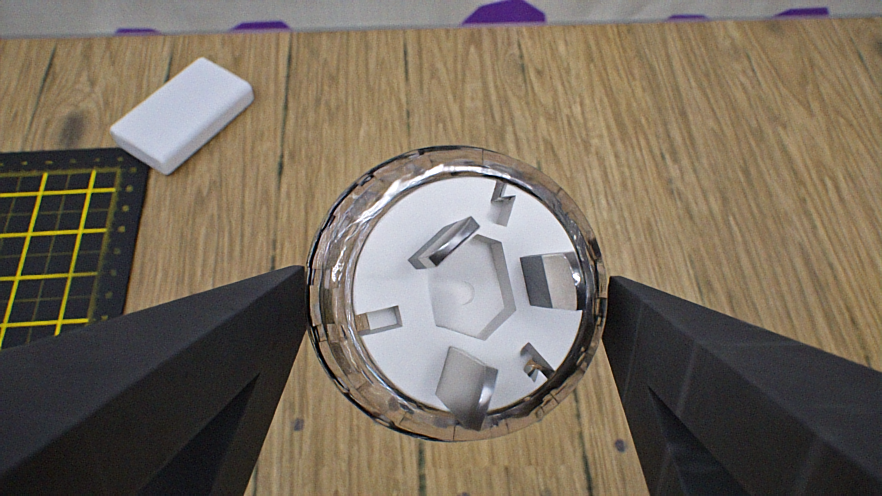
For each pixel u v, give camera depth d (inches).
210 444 2.96
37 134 15.35
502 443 12.07
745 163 15.37
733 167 15.31
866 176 15.26
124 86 16.13
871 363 12.99
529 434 12.16
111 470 2.05
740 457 2.37
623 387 3.57
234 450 3.01
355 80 16.39
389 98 16.13
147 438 2.24
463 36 17.24
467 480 11.74
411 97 16.16
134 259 13.78
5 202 14.28
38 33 16.74
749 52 17.17
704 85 16.56
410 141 15.48
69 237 13.89
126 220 14.12
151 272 13.64
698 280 13.82
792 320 13.42
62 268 13.53
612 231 14.38
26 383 2.07
